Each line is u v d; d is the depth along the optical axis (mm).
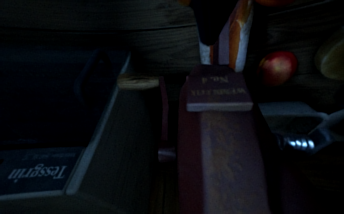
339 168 511
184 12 293
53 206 226
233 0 71
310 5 287
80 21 325
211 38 72
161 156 145
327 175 501
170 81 419
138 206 381
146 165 450
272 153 117
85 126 210
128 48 355
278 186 100
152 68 391
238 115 80
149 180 486
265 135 131
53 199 190
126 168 304
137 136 368
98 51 257
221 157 72
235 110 80
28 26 348
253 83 409
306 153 151
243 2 246
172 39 331
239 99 77
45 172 191
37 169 195
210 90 84
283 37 322
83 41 355
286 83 405
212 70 106
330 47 315
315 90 419
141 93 405
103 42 351
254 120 79
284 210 91
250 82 407
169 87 438
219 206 70
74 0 300
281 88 418
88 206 235
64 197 184
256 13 292
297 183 102
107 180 235
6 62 319
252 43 331
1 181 193
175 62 372
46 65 307
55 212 270
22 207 219
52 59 358
